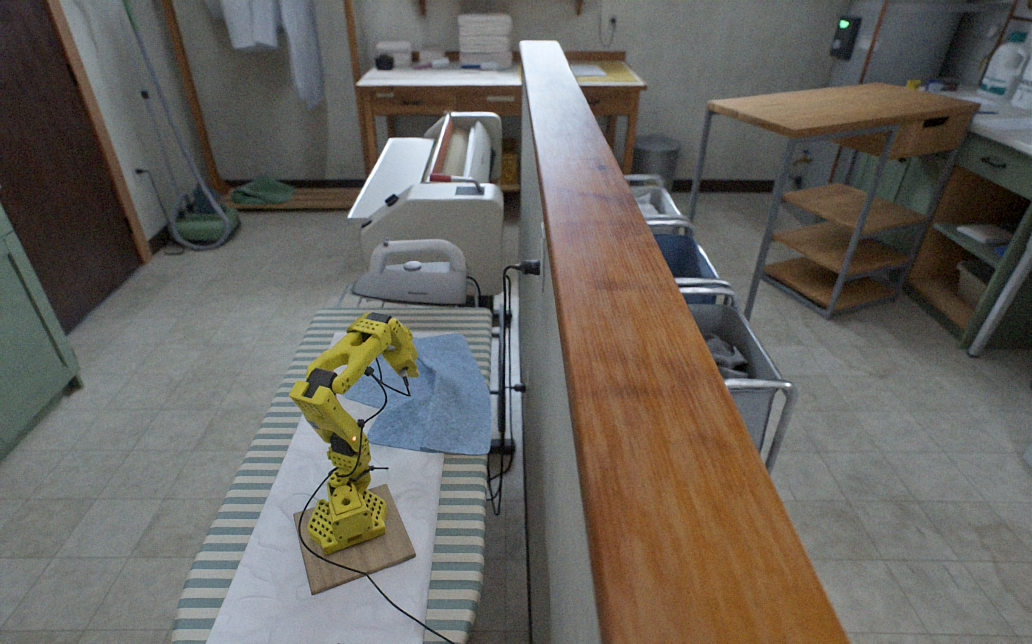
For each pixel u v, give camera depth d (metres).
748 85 4.010
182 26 3.844
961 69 3.493
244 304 3.116
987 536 1.909
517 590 1.759
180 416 2.397
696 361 0.588
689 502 0.443
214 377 2.606
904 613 1.694
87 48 3.028
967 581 1.778
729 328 1.757
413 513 0.893
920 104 2.572
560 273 0.739
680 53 3.906
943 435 2.289
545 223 0.907
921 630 1.653
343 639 0.734
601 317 0.655
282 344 2.812
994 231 2.788
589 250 0.792
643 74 3.980
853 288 3.104
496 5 3.764
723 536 0.418
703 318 1.776
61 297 2.850
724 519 0.430
